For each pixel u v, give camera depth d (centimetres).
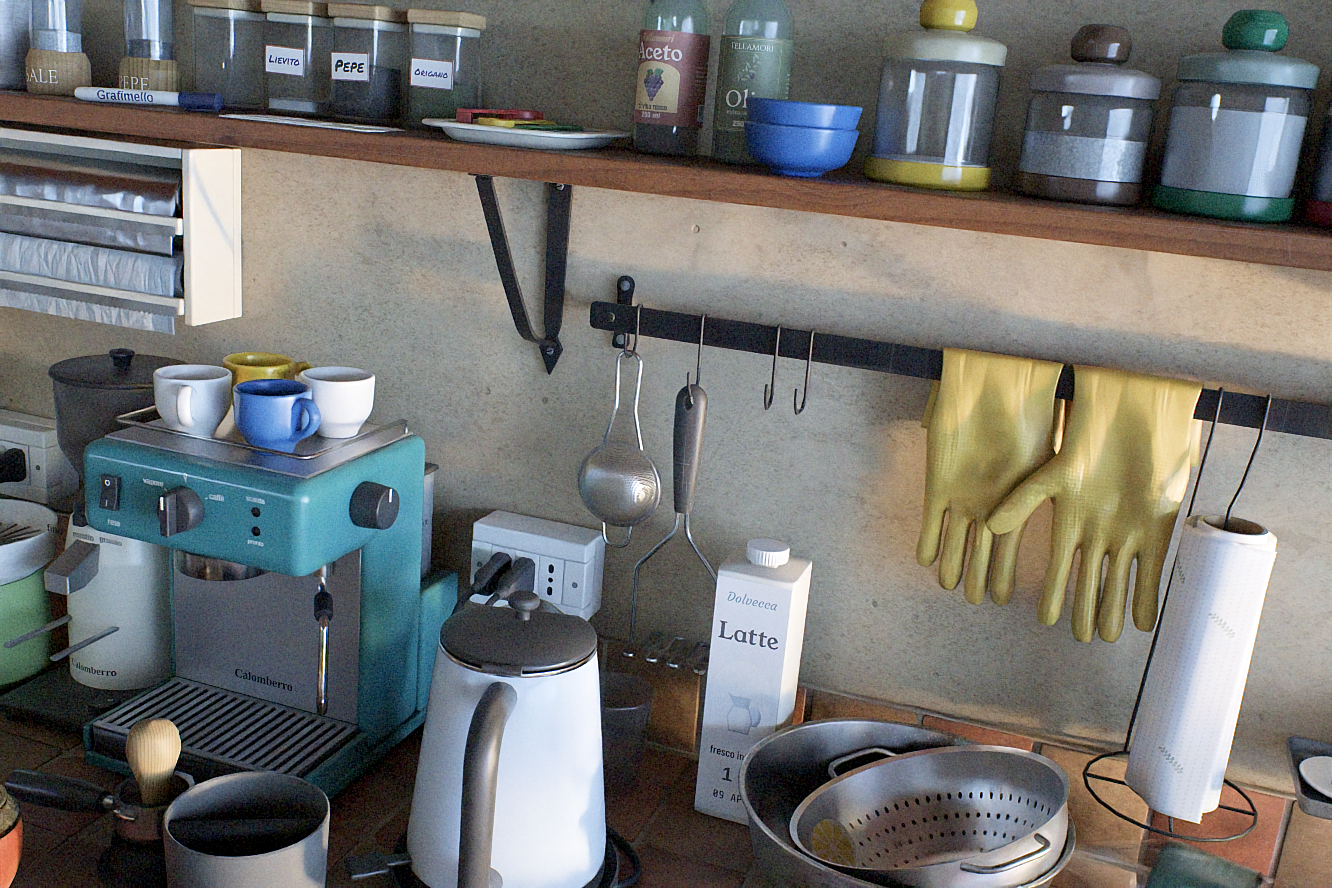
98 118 108.7
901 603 115.6
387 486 105.4
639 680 125.0
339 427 109.8
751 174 90.9
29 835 103.5
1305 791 100.1
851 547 116.0
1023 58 101.7
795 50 107.6
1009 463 104.6
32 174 129.3
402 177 122.8
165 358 125.2
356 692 113.2
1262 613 105.1
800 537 117.4
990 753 106.1
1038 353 106.5
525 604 96.4
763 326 110.2
